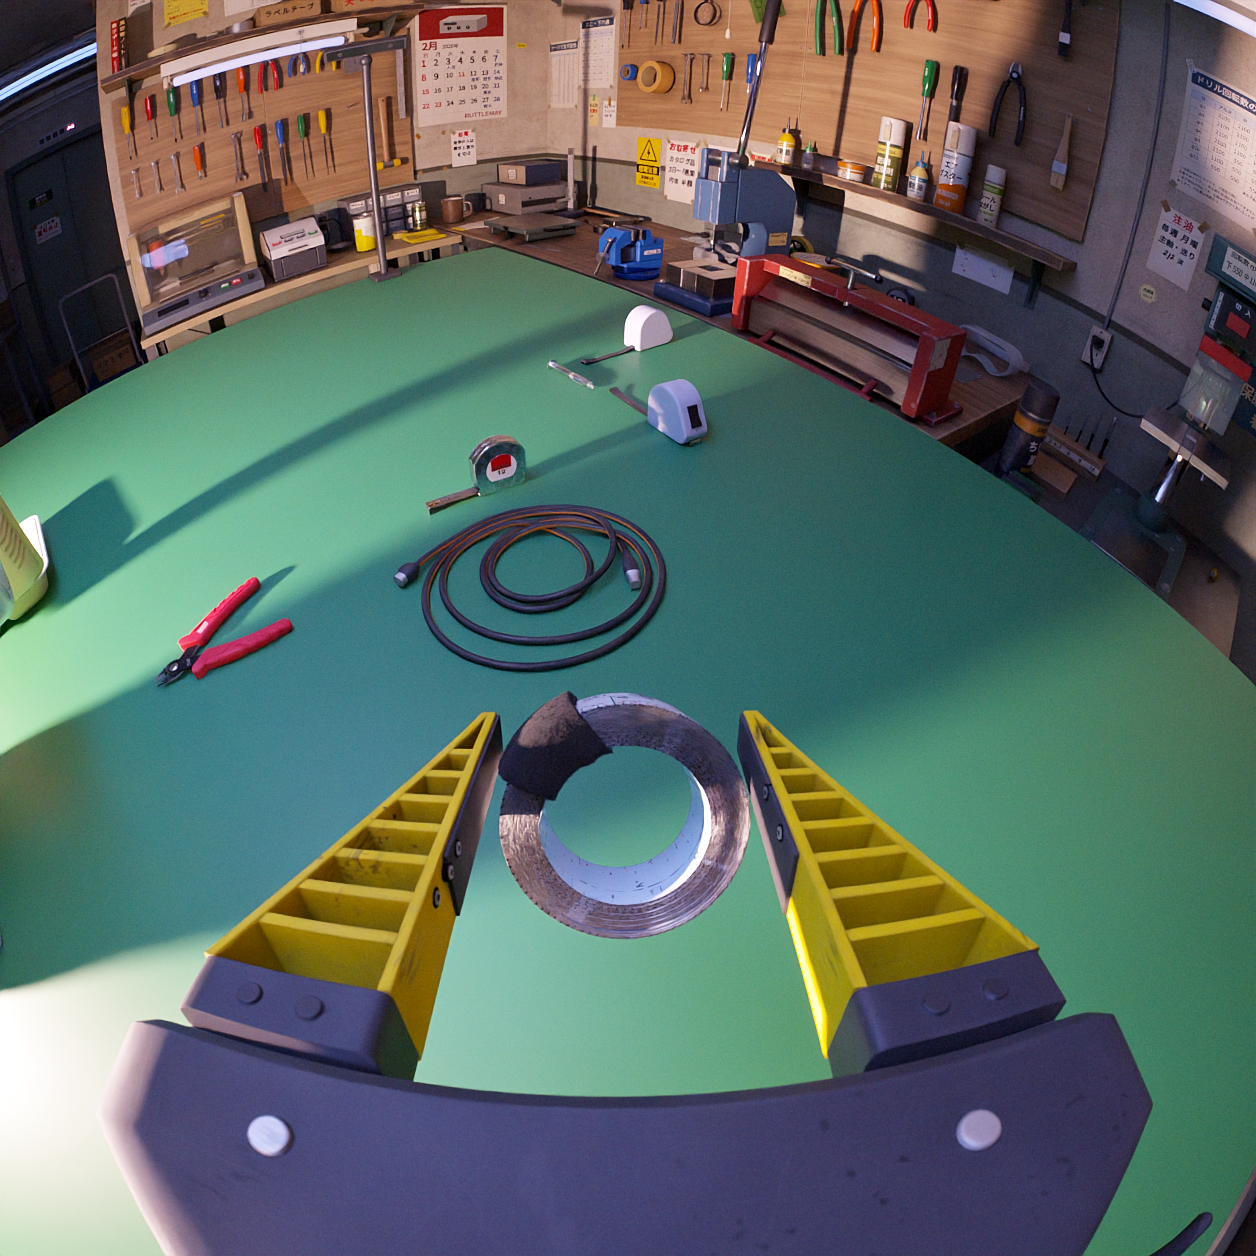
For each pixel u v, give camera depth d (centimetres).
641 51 137.4
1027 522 61.2
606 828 37.1
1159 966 27.6
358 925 10.0
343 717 41.6
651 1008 29.5
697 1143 5.1
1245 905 28.9
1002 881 33.9
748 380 79.4
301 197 156.3
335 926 8.9
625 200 184.6
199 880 31.9
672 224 174.9
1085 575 55.6
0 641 43.7
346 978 9.1
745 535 56.5
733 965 31.3
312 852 34.4
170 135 110.1
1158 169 61.6
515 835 14.9
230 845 33.9
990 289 109.1
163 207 125.7
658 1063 27.3
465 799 13.0
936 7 71.9
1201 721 42.1
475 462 56.1
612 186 185.4
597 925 15.0
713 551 54.8
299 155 145.0
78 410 82.3
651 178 169.7
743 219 105.8
